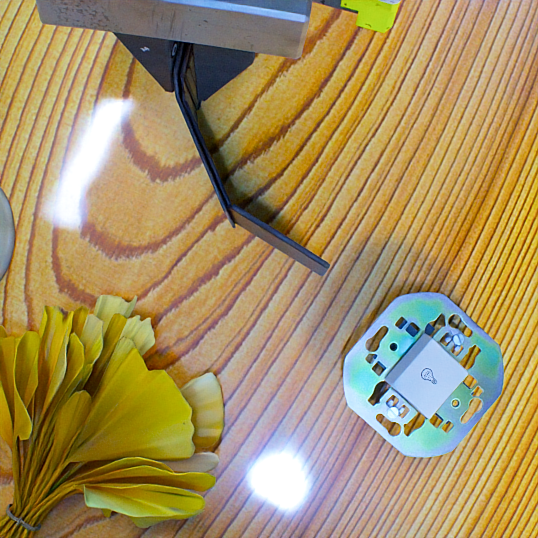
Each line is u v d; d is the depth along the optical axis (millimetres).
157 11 276
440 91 466
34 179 465
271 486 459
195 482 413
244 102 466
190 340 462
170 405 422
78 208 464
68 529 458
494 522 458
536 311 462
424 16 467
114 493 419
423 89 466
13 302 463
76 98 466
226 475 459
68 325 438
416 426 460
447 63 466
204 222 464
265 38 284
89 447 431
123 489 416
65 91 466
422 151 465
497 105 465
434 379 427
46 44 467
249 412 460
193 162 465
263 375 461
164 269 463
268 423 460
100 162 465
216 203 464
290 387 461
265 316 462
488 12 467
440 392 429
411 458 459
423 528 458
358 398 437
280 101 466
